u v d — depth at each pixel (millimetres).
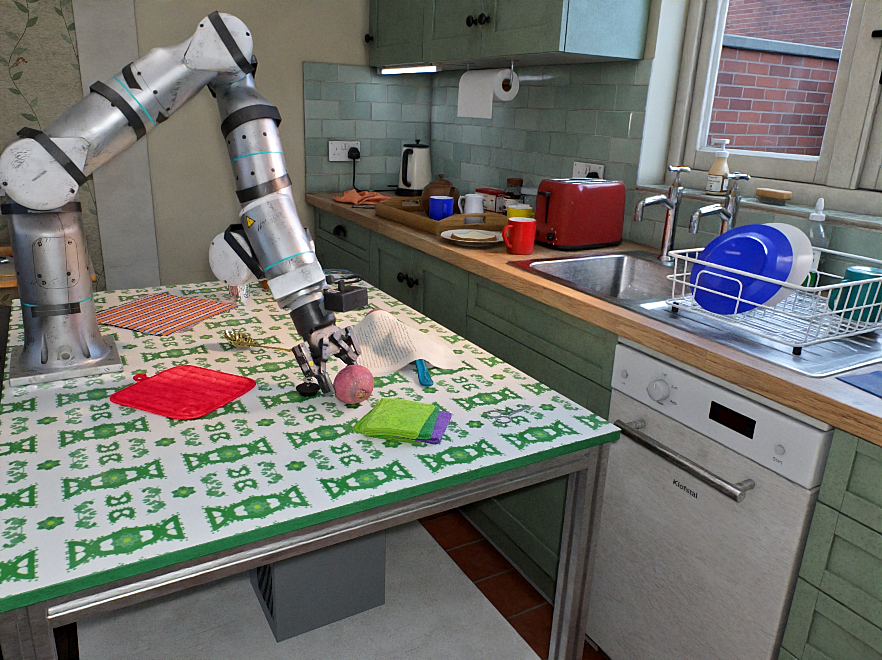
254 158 1278
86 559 772
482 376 1349
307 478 957
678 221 1930
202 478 946
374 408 1157
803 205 1707
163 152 2603
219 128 2678
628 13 1902
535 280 1571
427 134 3127
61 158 1117
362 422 1126
